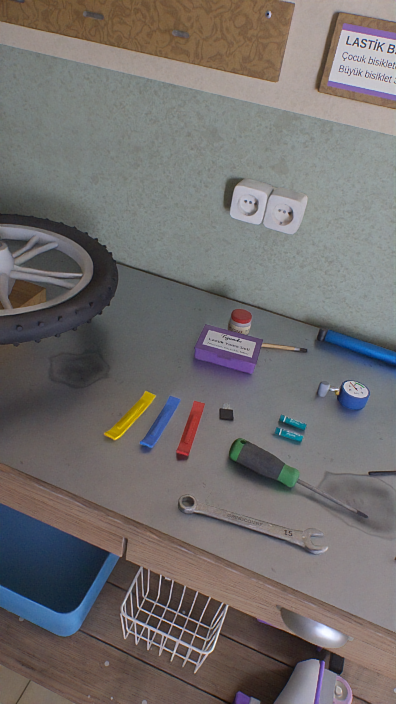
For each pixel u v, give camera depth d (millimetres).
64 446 716
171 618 1293
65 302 798
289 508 686
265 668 1231
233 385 874
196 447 749
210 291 1125
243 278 1079
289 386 893
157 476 697
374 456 787
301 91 857
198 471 714
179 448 736
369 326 1035
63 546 1401
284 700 1121
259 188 929
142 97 956
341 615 580
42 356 863
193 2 829
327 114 861
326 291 1028
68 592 1304
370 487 736
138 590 1338
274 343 992
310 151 901
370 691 1224
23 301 895
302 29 811
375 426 842
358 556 643
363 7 769
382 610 591
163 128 972
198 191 1014
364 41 775
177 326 991
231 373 899
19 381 807
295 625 663
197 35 852
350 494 721
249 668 1226
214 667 1217
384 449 802
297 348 978
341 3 776
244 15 813
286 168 931
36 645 1199
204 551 619
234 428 792
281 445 777
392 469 771
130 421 768
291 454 765
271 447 771
